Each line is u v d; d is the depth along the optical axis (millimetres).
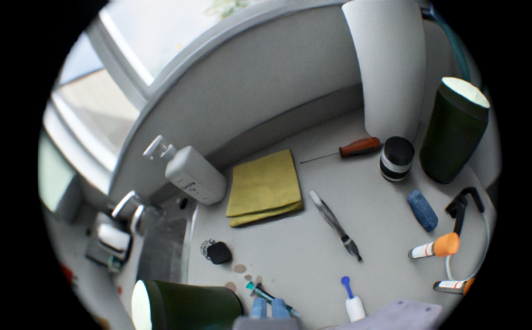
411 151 101
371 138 173
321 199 182
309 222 169
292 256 149
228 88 228
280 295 118
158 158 316
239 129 300
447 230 53
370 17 52
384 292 67
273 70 213
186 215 306
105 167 409
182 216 312
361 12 54
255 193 233
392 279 71
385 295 64
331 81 233
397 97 107
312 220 169
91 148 305
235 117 277
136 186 387
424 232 77
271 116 286
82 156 252
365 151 177
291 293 116
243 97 247
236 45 168
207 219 264
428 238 69
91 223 421
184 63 159
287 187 209
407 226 96
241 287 142
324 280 112
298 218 181
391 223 111
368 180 161
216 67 193
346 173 187
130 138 230
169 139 283
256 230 198
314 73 220
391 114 132
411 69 68
